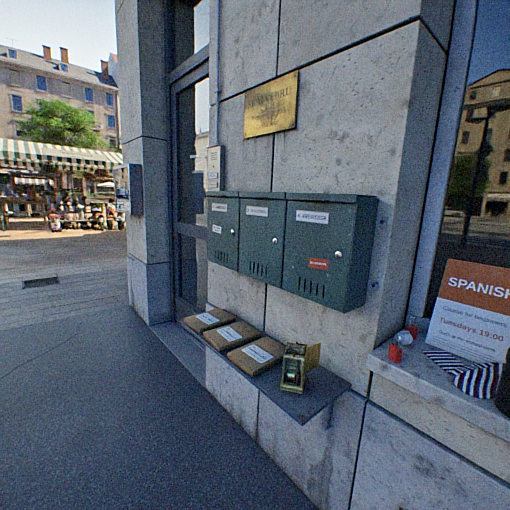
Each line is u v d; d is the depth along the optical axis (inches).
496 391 24.63
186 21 92.82
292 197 34.76
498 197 59.74
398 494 32.88
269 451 52.34
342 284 30.80
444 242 68.64
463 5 30.70
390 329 36.75
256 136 46.55
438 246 36.72
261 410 52.96
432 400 27.02
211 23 53.06
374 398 34.60
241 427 59.00
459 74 31.83
